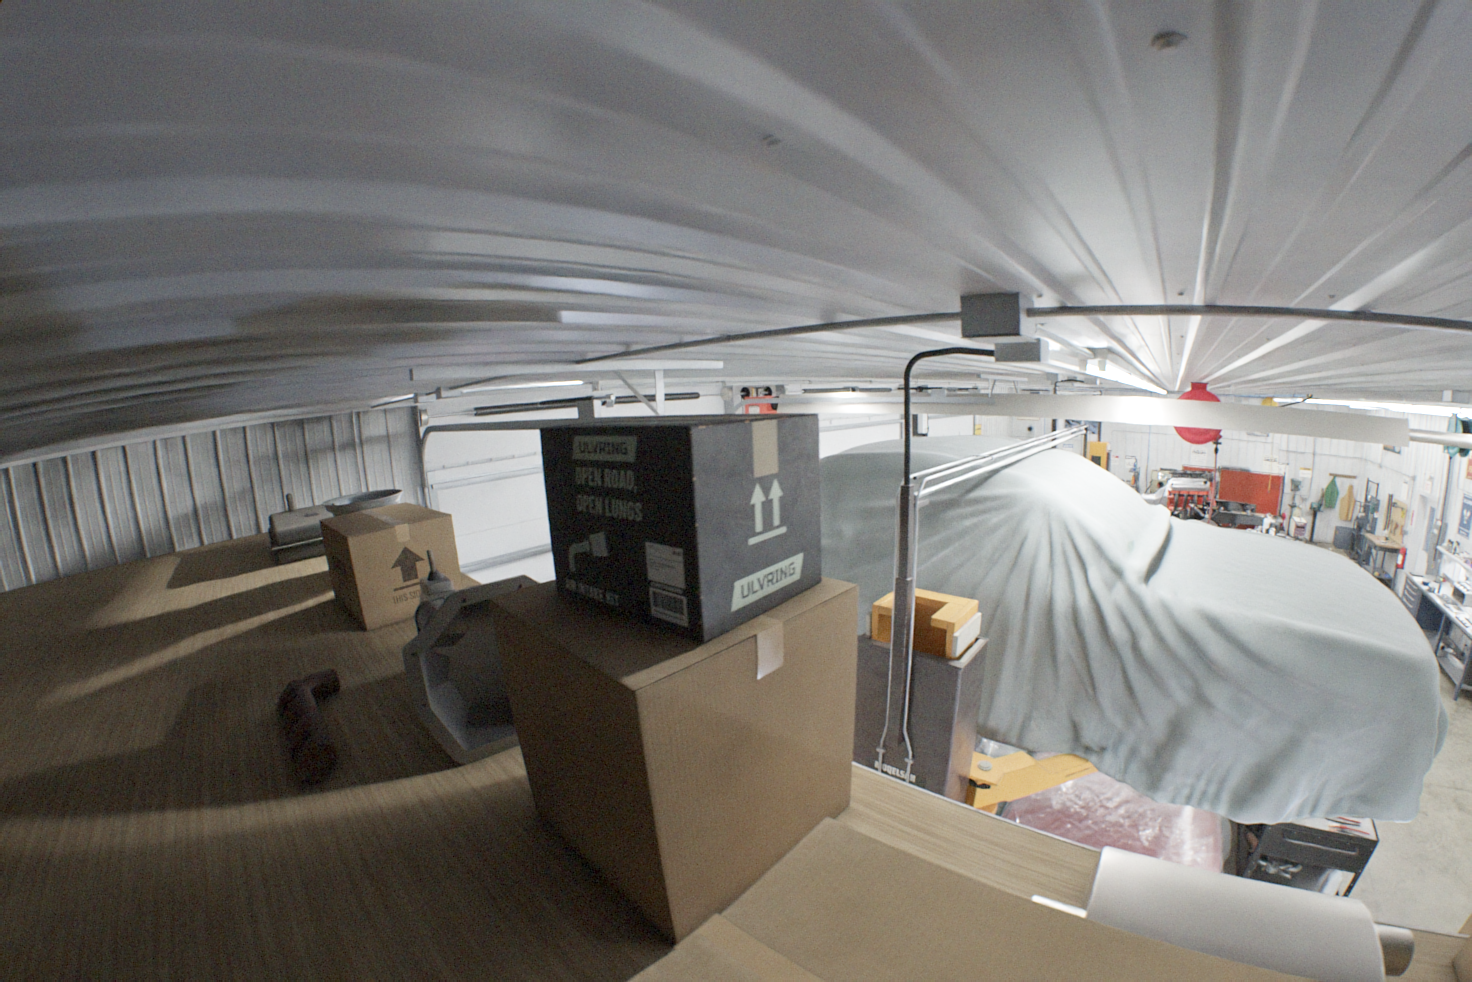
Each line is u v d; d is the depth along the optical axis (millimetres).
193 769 853
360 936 577
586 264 580
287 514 2914
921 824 841
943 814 858
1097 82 196
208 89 137
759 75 215
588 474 712
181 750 906
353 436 3830
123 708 1014
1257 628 1694
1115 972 285
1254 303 642
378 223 350
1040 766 2103
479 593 1026
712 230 492
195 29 102
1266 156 198
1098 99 211
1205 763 1832
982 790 2045
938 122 267
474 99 214
